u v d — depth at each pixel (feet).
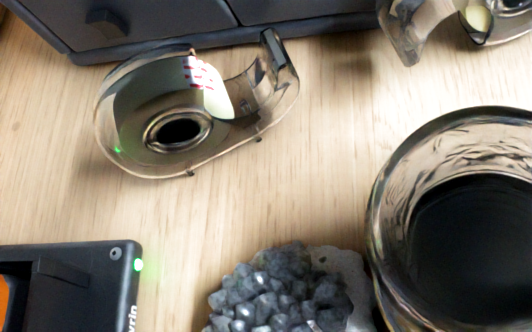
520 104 0.788
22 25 1.305
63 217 1.015
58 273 0.815
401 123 0.846
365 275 0.744
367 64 0.908
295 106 0.926
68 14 0.953
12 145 1.145
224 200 0.905
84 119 1.094
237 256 0.858
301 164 0.880
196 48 1.021
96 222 0.982
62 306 0.815
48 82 1.181
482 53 0.841
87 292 0.876
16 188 1.091
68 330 0.821
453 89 0.836
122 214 0.968
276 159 0.900
